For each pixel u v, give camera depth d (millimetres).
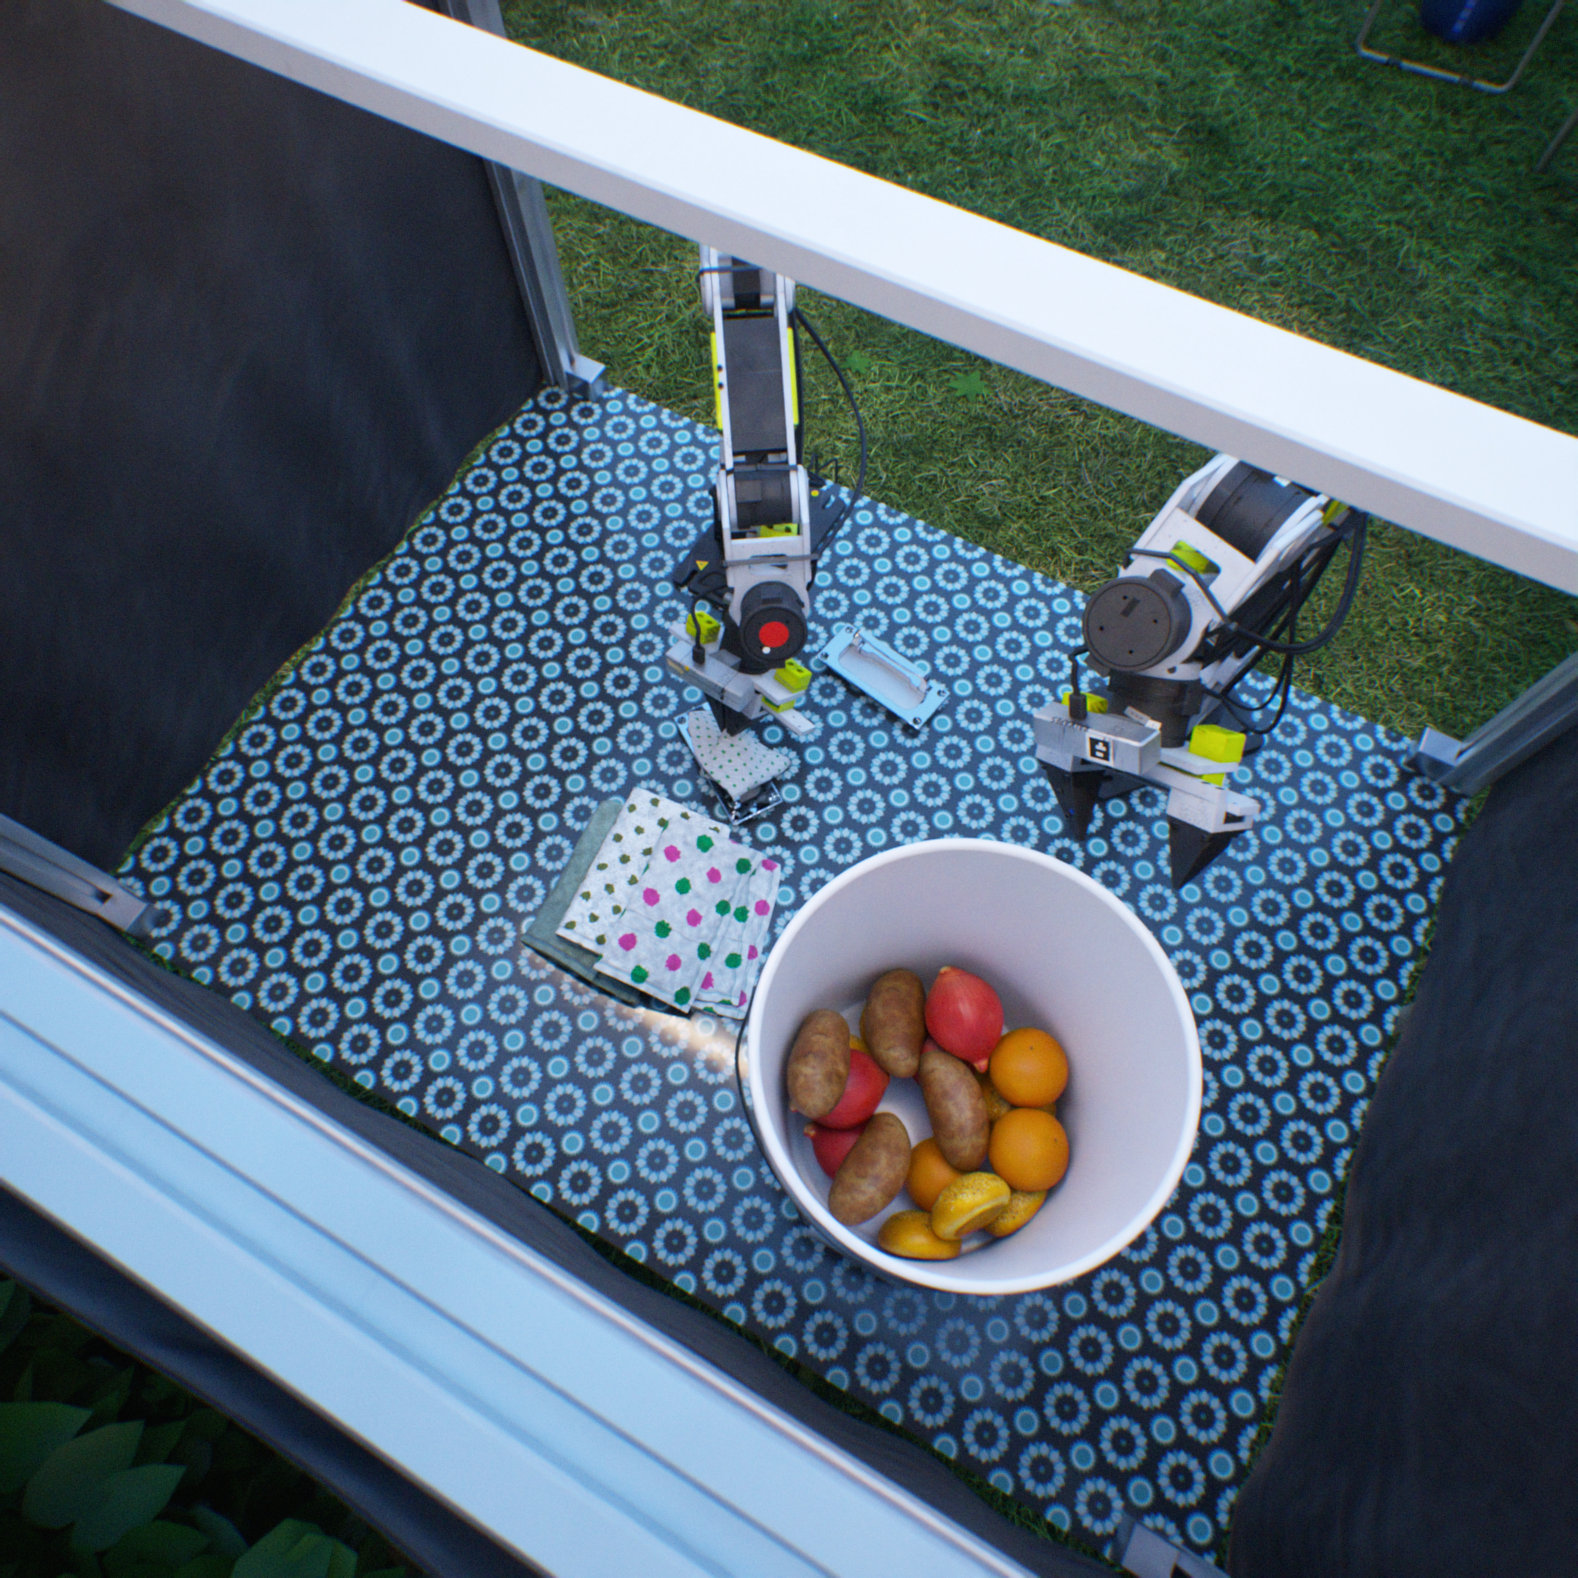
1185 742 807
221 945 1129
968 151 2914
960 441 2499
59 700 1004
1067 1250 728
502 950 1127
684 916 1090
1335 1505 791
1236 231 2789
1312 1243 1010
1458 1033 967
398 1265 213
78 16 762
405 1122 1873
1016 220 2806
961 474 2447
